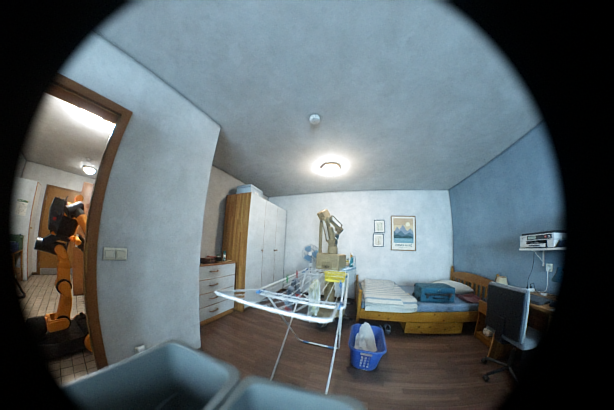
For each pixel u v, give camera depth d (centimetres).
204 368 31.3
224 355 125.7
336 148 184.6
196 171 128.4
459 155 140.9
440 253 243.5
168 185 104.7
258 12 47.2
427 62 58.5
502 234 115.3
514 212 95.5
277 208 341.3
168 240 106.3
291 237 377.3
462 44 36.2
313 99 113.7
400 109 106.5
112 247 68.6
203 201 138.1
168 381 29.8
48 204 148.5
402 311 162.7
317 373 110.9
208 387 30.1
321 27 55.1
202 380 31.0
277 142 181.1
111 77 49.1
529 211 74.2
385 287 221.2
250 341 156.3
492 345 72.6
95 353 46.6
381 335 135.8
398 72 73.7
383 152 177.6
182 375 32.4
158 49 56.7
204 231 231.0
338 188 324.8
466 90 63.6
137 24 35.6
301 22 53.2
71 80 28.9
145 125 80.4
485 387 47.5
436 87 73.6
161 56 62.4
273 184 325.9
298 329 191.7
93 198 56.8
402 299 169.6
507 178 101.3
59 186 168.3
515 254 92.8
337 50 68.7
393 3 32.6
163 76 78.7
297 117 137.3
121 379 18.8
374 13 41.0
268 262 306.1
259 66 84.0
